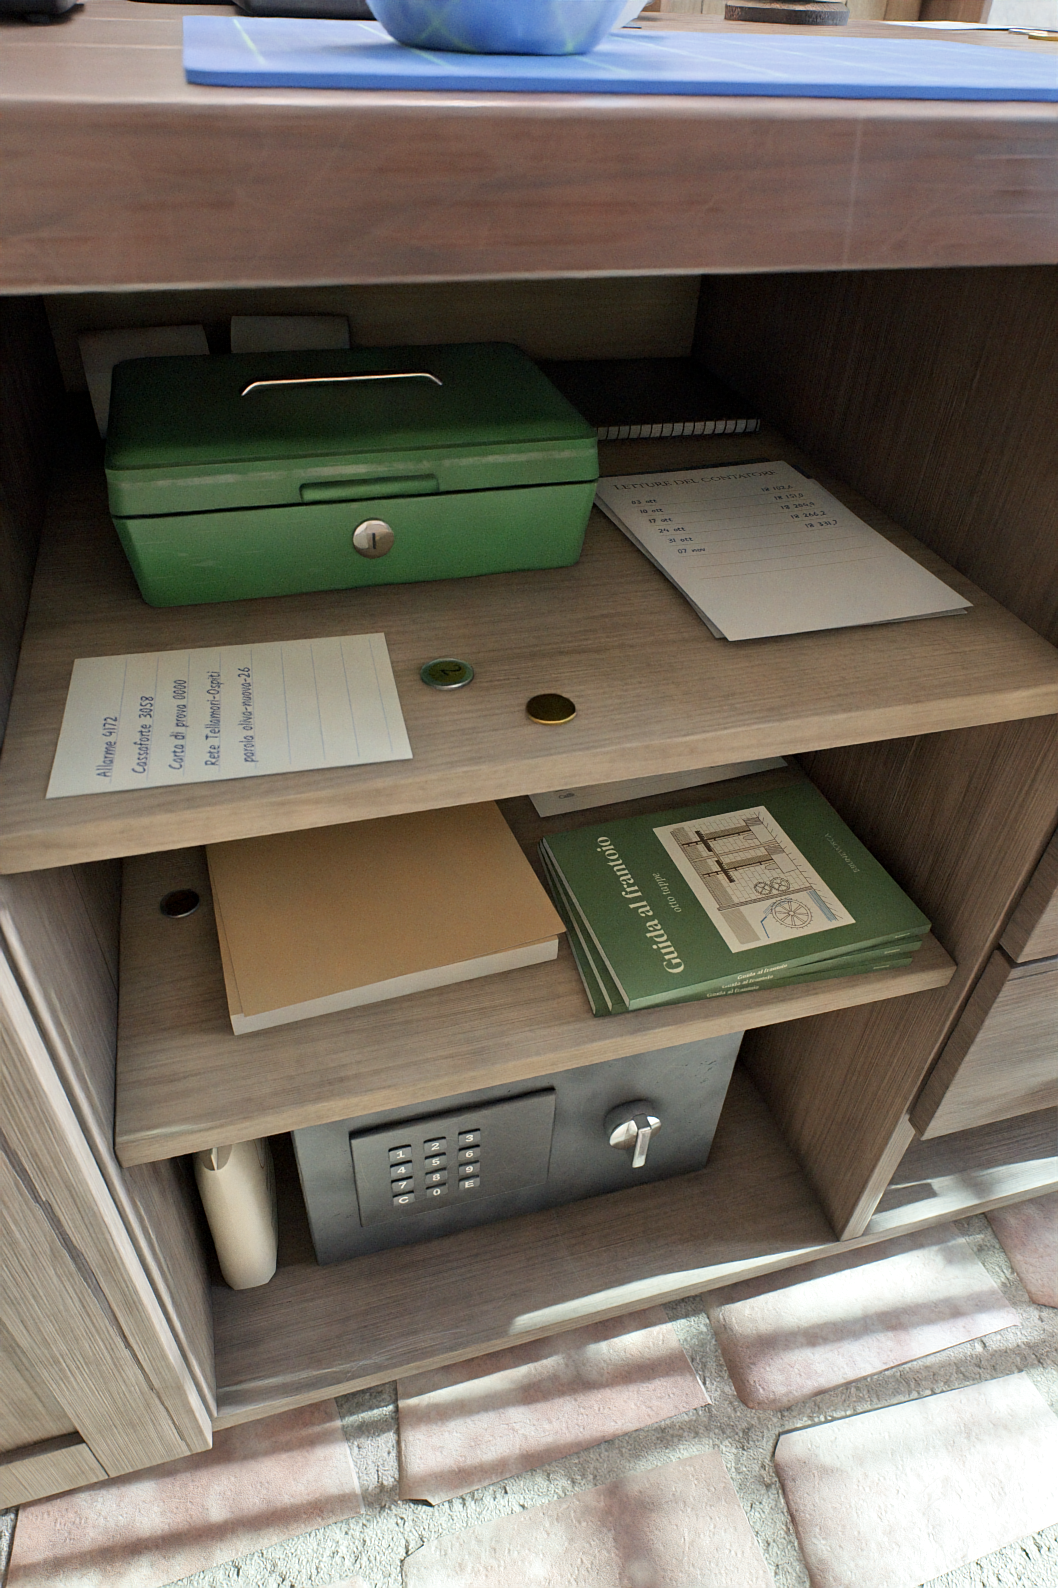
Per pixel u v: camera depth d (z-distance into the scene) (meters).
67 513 0.603
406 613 0.527
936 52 0.414
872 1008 0.751
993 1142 0.937
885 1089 0.750
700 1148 0.874
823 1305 0.928
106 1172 0.515
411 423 0.512
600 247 0.270
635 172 0.261
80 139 0.225
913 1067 0.711
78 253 0.239
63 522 0.594
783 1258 0.846
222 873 0.657
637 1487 0.812
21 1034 0.410
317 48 0.307
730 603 0.538
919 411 0.602
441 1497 0.801
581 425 0.524
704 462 0.703
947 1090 0.683
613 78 0.265
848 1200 0.830
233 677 0.474
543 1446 0.831
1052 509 0.515
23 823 0.392
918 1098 0.723
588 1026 0.596
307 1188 0.742
